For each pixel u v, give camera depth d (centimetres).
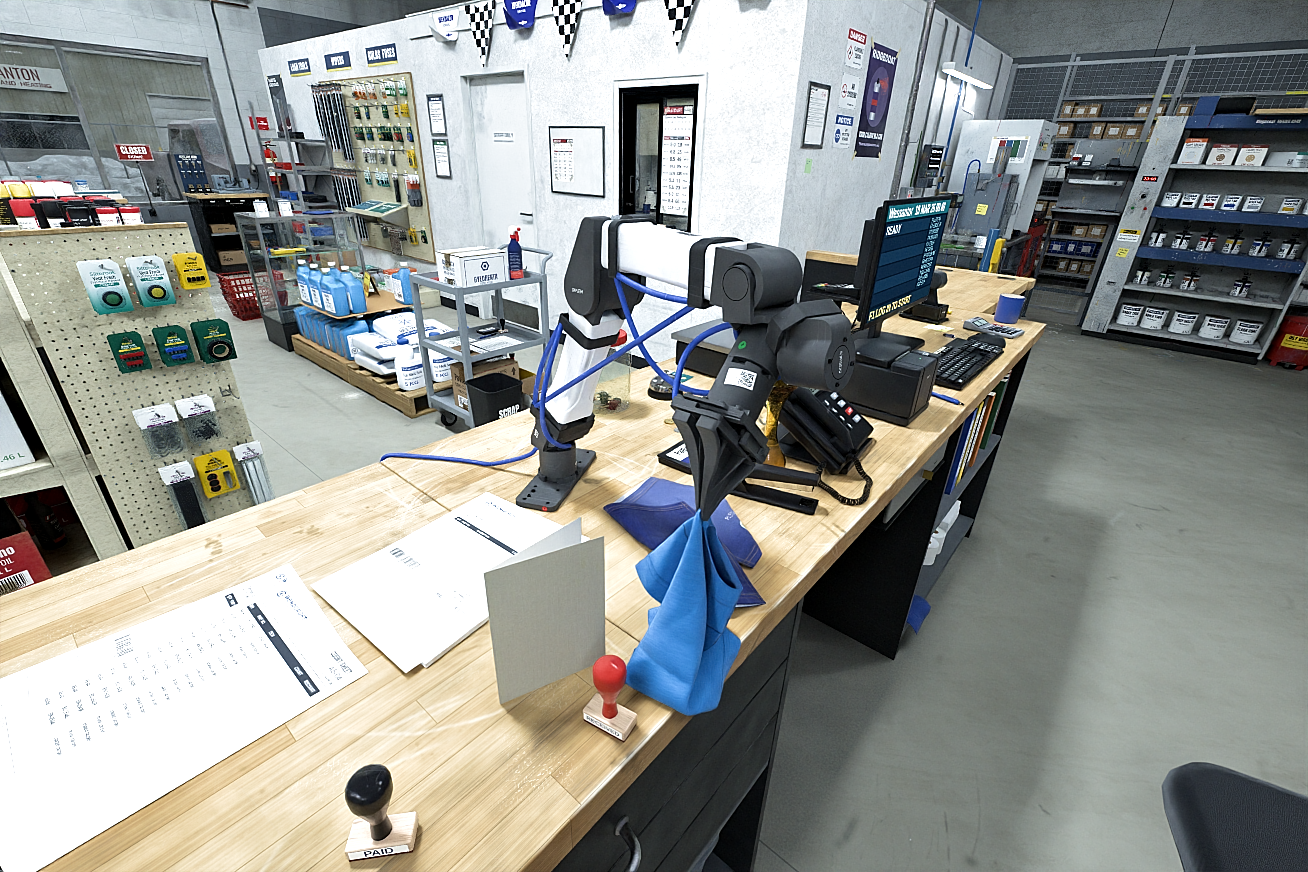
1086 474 307.5
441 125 497.4
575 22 369.3
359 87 549.8
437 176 523.7
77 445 169.6
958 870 132.7
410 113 517.9
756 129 317.2
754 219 334.9
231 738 54.3
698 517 58.7
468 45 444.9
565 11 372.4
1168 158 487.5
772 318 54.7
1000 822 142.8
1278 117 441.9
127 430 175.3
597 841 58.8
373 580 73.8
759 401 57.1
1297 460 330.9
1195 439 352.6
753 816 111.7
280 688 59.5
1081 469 312.5
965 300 242.4
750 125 318.7
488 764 53.0
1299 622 210.4
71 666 61.2
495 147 471.7
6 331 152.0
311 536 82.8
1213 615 212.3
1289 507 283.5
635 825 65.1
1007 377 210.6
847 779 151.4
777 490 97.1
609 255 68.0
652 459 107.1
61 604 69.3
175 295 174.2
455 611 69.3
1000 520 264.8
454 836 47.4
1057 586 224.2
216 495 194.9
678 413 55.5
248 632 66.1
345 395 371.7
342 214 443.5
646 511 89.3
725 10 307.6
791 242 341.1
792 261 57.0
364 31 528.7
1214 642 200.1
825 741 161.2
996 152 481.4
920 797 147.8
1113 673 186.3
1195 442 348.6
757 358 57.1
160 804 48.9
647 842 69.6
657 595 62.7
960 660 189.1
